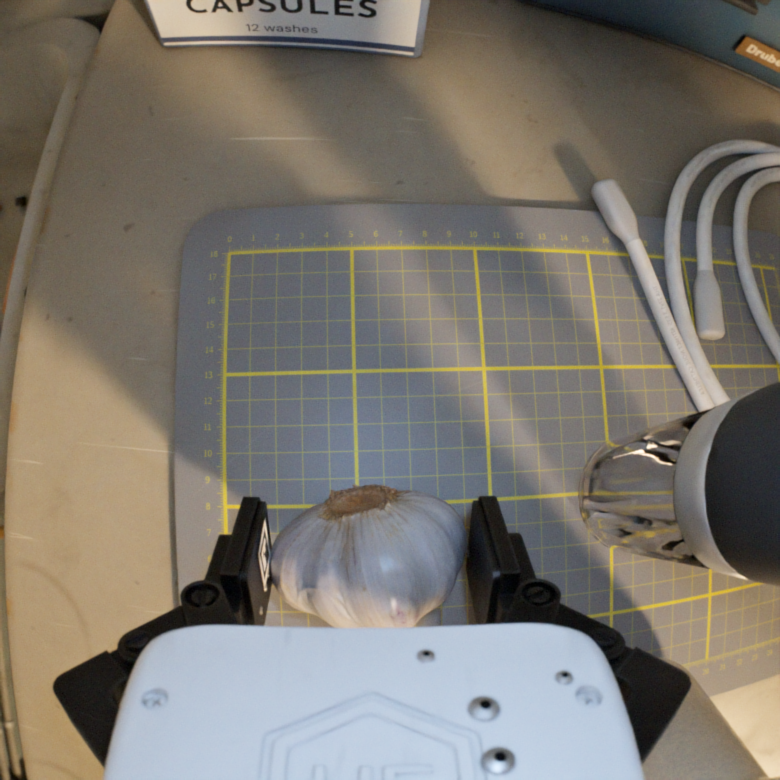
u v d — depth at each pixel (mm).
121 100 249
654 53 271
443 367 231
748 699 216
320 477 222
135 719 92
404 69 258
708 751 136
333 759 87
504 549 159
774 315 244
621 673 126
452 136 252
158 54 255
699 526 133
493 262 240
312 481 222
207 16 231
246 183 244
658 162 257
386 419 227
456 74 259
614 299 240
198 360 227
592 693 101
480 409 229
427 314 234
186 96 250
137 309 232
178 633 113
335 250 237
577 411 231
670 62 270
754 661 216
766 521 103
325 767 85
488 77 259
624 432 231
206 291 232
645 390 234
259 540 170
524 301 237
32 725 199
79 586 213
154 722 91
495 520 172
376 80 256
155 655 107
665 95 265
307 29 241
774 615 220
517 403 230
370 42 248
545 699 98
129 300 233
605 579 221
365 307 234
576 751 87
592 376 234
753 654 217
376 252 238
